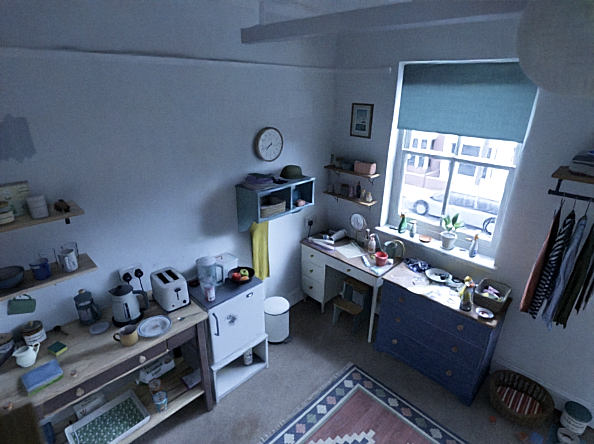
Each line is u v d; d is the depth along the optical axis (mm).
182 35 1989
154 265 2275
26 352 1625
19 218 1551
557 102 1989
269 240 3037
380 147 2925
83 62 1675
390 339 2817
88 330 1904
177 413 2349
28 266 1744
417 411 2392
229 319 2284
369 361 2833
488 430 2266
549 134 2058
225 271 2440
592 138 1918
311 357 2865
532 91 2093
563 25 681
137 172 2022
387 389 2565
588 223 2034
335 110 3162
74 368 1647
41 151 1651
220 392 2458
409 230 3082
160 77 1965
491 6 830
